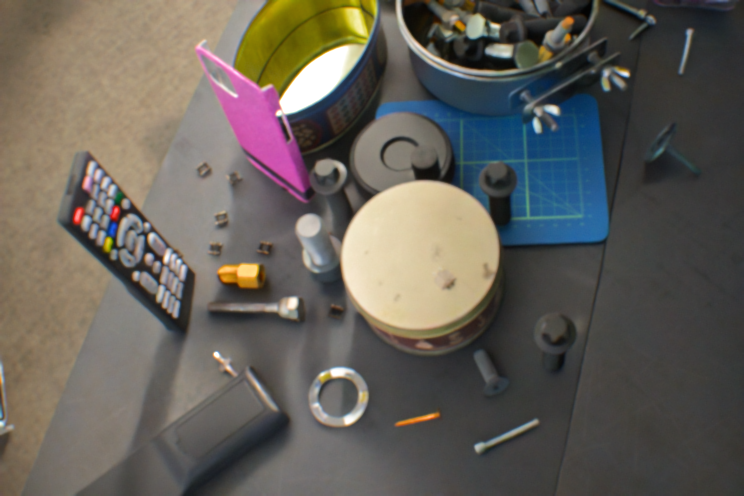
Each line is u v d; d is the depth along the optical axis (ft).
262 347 2.013
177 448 1.829
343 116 2.228
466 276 1.815
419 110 2.281
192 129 2.353
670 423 1.818
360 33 2.433
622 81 2.049
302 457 1.872
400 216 1.896
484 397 1.896
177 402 1.966
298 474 1.853
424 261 1.842
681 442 1.794
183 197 2.246
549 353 1.799
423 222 1.882
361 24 2.449
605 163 2.156
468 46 2.133
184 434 1.845
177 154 2.317
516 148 2.190
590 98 2.241
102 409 1.975
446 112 2.268
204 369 2.000
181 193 2.253
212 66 1.960
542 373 1.908
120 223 1.721
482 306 1.821
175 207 2.233
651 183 2.113
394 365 1.957
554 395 1.880
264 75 2.397
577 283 2.006
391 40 2.428
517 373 1.915
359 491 1.821
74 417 1.971
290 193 2.215
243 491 1.846
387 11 2.483
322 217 2.169
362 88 2.242
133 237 1.762
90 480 1.890
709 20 2.343
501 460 1.822
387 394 1.924
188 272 2.068
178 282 1.990
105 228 1.643
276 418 1.862
